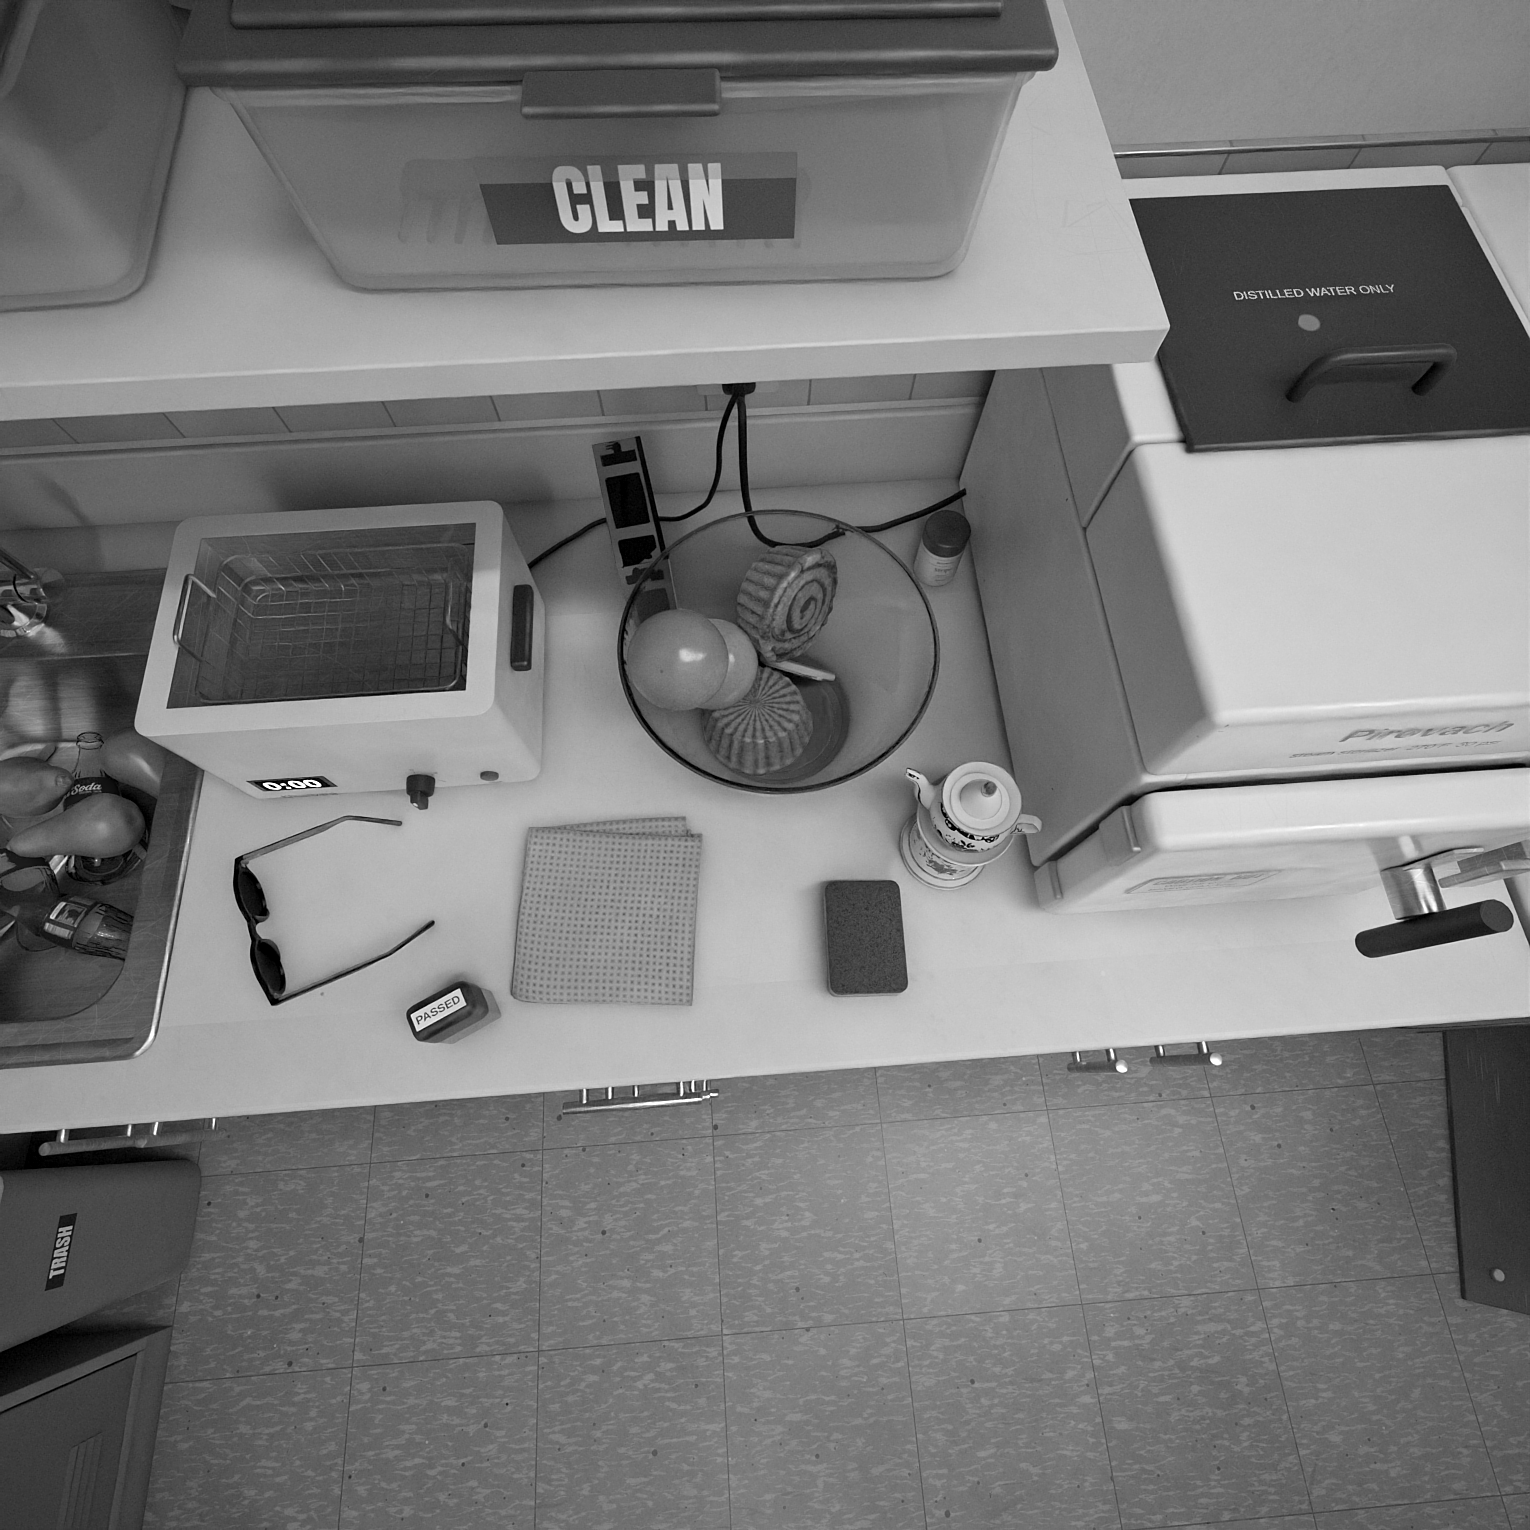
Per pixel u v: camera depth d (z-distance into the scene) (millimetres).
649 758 798
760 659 784
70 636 839
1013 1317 1405
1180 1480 1327
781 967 728
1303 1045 1563
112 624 844
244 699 651
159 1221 1356
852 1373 1376
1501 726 480
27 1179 1113
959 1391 1368
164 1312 1402
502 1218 1454
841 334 325
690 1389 1367
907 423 834
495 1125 1507
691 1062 700
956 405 826
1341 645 459
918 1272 1428
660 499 906
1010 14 258
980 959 732
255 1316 1400
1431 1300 1417
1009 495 734
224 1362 1377
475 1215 1455
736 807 781
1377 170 598
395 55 249
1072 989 723
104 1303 1239
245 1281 1418
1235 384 516
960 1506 1314
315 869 757
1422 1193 1475
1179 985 725
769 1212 1459
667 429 818
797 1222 1454
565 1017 713
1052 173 359
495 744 687
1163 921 744
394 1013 713
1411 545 483
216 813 776
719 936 738
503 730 673
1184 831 516
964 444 868
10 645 835
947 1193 1471
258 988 720
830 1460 1334
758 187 293
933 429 844
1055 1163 1489
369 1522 1303
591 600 860
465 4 252
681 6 253
